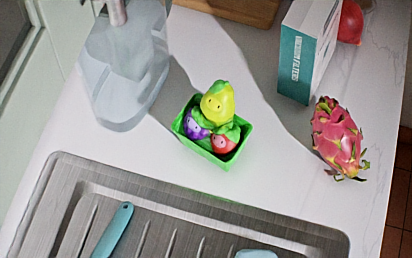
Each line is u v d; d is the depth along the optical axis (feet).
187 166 3.207
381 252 6.028
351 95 3.374
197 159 3.224
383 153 3.180
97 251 2.916
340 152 2.986
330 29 3.166
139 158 3.246
